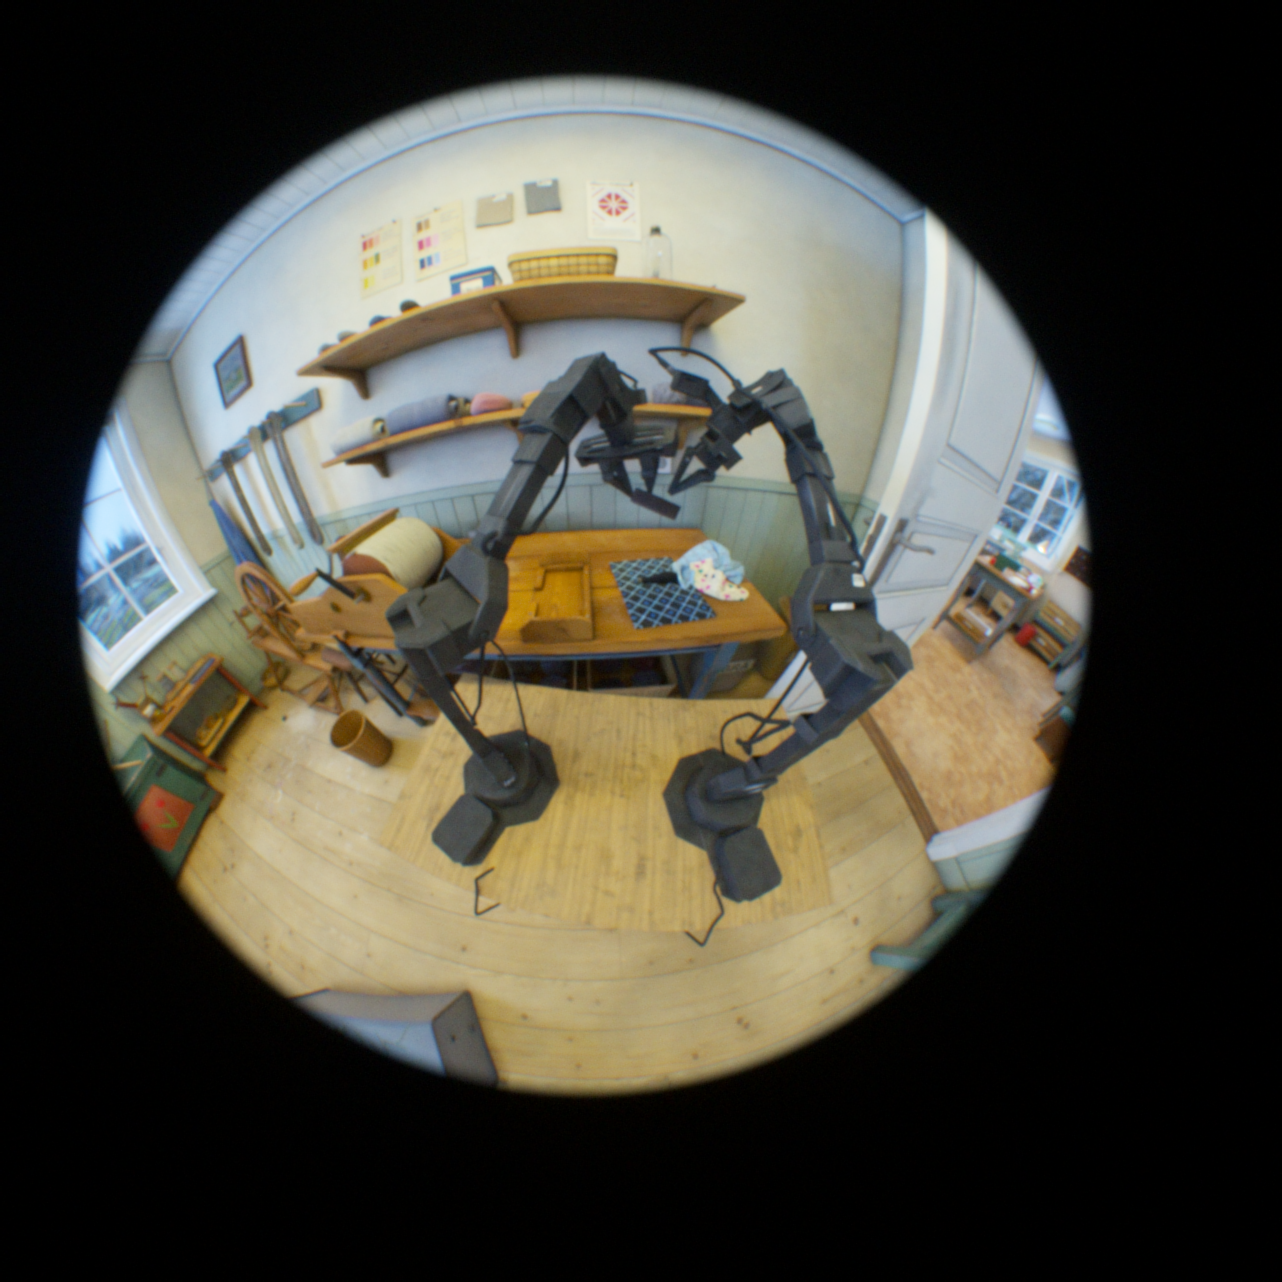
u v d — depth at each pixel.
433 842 0.277
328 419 0.644
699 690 0.786
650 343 0.599
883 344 0.422
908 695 0.825
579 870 0.289
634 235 0.376
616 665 1.061
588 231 0.372
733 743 0.457
